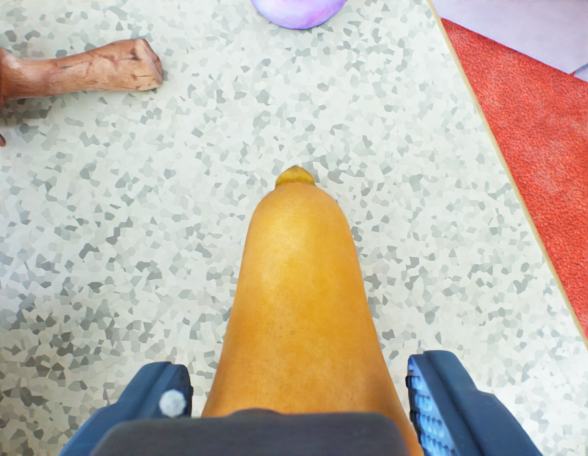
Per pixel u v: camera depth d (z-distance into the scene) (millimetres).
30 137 153
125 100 157
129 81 145
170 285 153
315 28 166
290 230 126
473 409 84
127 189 155
